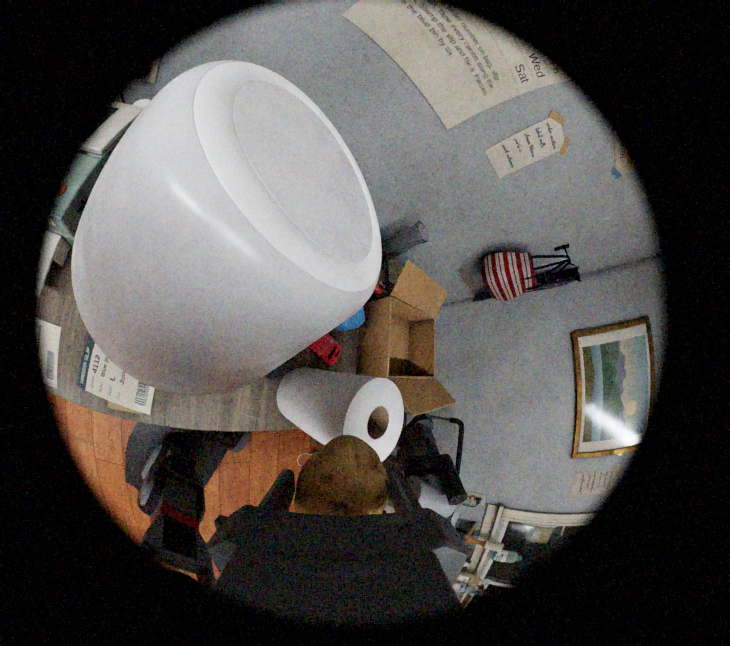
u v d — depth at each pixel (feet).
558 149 0.749
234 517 0.178
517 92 0.543
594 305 1.845
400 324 2.295
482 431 2.812
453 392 3.467
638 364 1.018
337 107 0.917
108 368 0.565
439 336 4.042
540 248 1.858
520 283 2.046
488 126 0.848
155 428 1.864
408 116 0.931
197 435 2.273
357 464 0.372
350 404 0.697
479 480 2.490
